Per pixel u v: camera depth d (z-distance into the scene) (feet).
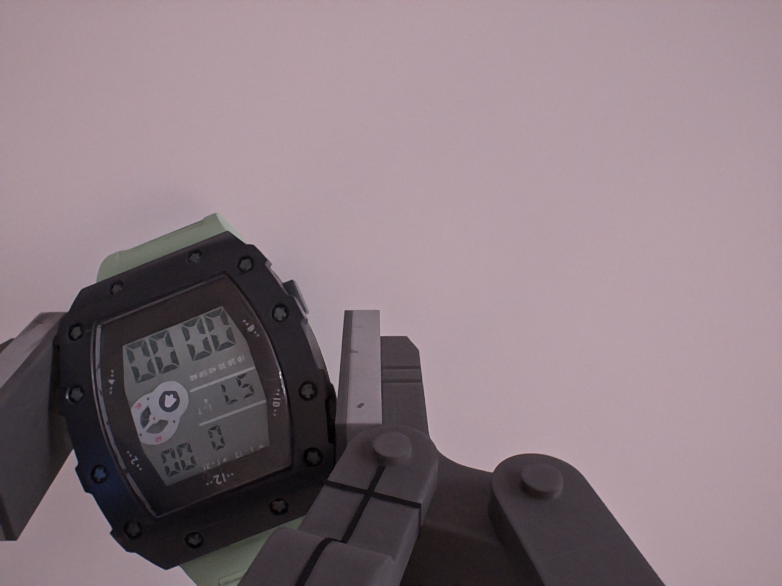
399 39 0.607
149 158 0.604
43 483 0.362
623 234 0.559
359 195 0.583
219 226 0.404
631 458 0.526
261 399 0.363
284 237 0.581
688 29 0.587
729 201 0.557
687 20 0.589
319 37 0.613
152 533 0.349
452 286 0.562
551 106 0.584
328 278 0.571
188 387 0.367
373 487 0.263
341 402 0.320
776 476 0.516
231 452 0.359
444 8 0.609
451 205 0.575
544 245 0.562
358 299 0.566
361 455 0.281
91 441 0.359
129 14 0.633
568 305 0.552
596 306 0.550
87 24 0.634
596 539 0.240
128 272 0.386
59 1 0.641
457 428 0.541
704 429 0.526
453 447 0.538
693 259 0.551
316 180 0.588
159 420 0.365
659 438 0.527
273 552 0.214
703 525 0.513
